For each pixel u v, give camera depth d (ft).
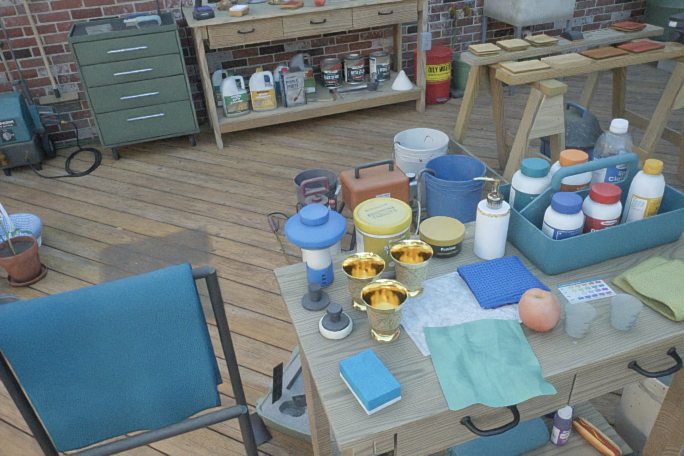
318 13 11.960
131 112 11.955
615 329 3.343
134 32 11.172
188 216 10.338
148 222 10.236
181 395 3.500
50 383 3.124
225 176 11.668
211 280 3.205
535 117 8.353
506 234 3.942
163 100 12.041
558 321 3.268
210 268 3.226
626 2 16.774
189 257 9.184
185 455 5.993
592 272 3.818
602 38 9.606
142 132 12.252
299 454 5.925
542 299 3.231
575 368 3.116
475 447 4.840
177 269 3.113
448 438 3.247
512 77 8.102
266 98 12.825
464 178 9.321
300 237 3.499
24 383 3.070
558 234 3.736
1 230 9.806
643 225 3.798
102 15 12.478
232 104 12.604
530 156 9.963
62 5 12.122
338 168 11.687
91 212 10.681
